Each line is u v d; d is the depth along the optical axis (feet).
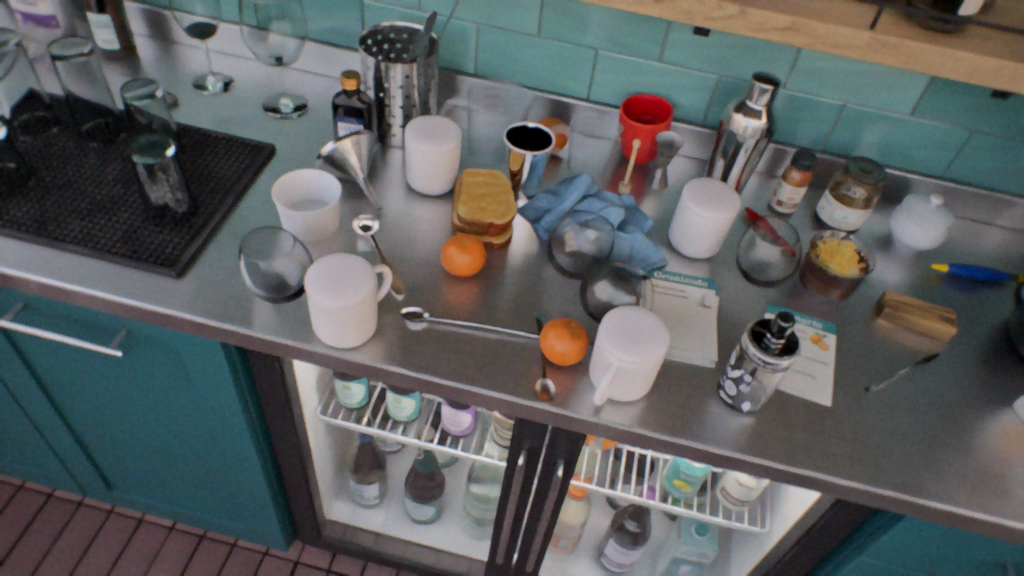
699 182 3.479
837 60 3.605
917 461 2.956
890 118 3.762
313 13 4.064
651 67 3.850
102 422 4.227
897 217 3.742
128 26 4.128
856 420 3.059
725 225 3.423
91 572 5.147
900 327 3.436
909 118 3.740
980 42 2.797
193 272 3.209
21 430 4.518
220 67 4.257
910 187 3.986
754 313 3.404
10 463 5.013
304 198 3.549
